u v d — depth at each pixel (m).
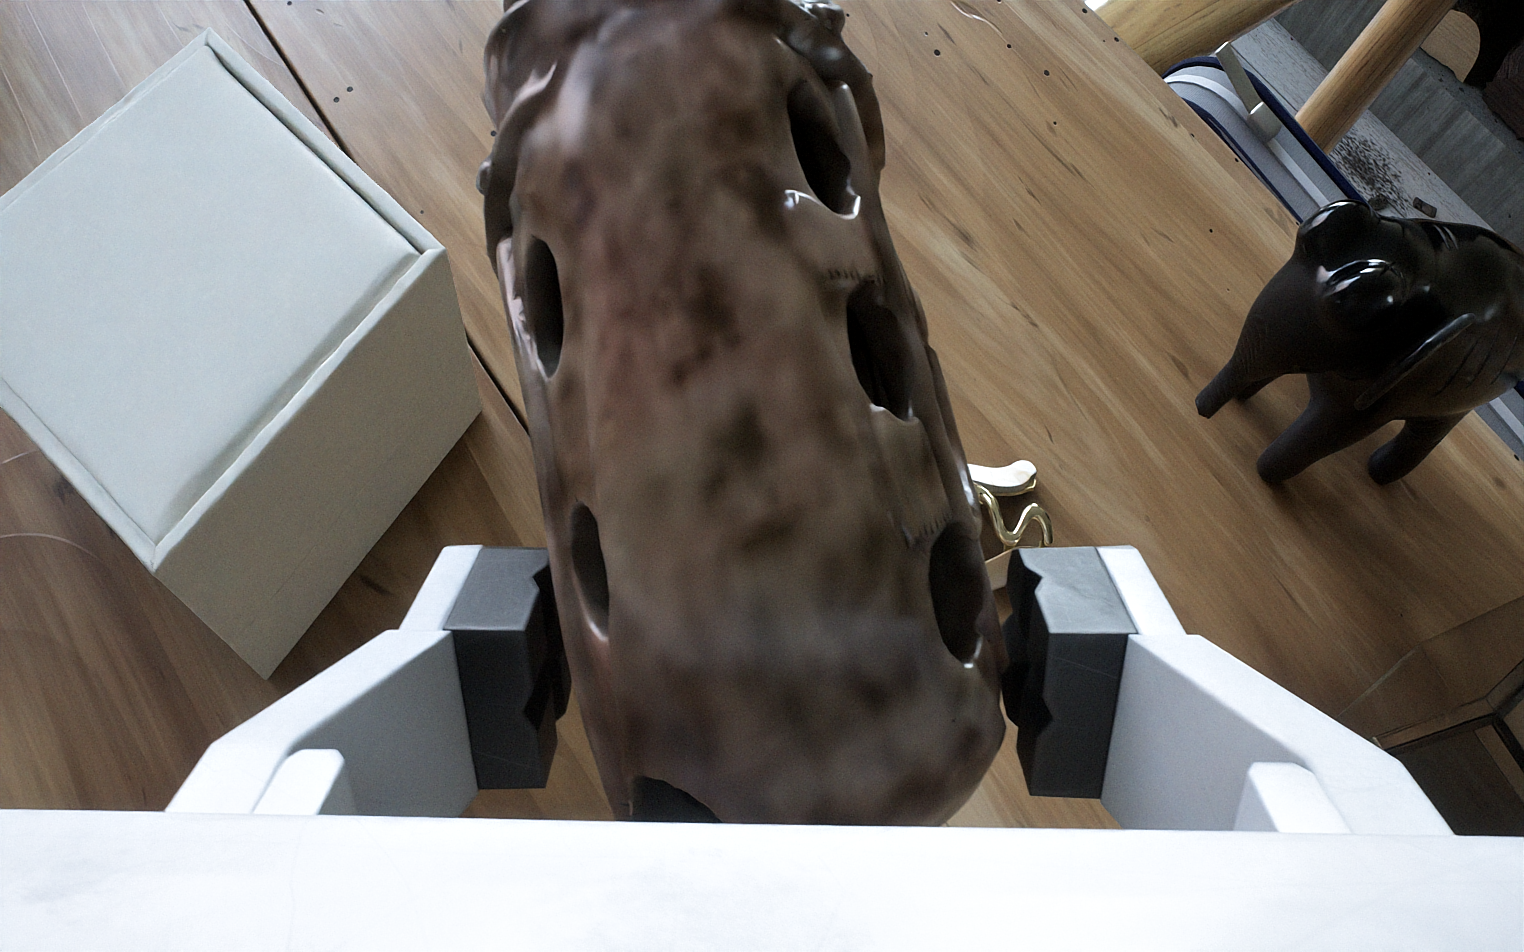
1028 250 0.337
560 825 0.062
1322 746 0.076
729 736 0.081
